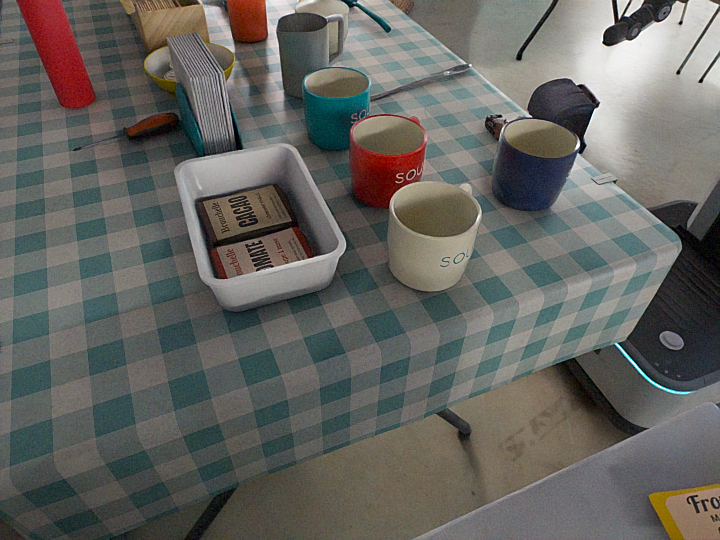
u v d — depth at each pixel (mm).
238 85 863
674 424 353
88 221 624
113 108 803
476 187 690
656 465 333
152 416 453
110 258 583
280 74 894
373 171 608
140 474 477
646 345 1117
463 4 3160
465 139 769
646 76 2565
